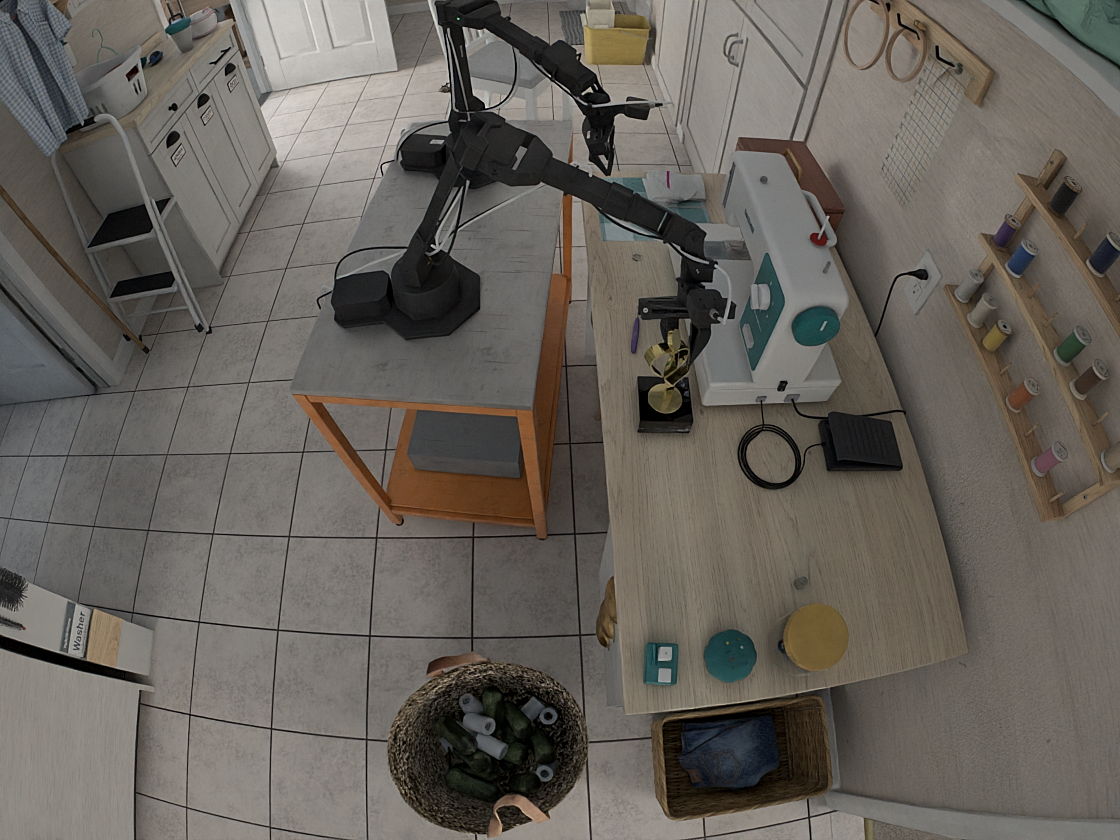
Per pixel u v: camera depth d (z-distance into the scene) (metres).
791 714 1.303
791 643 0.686
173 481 1.688
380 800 1.225
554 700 1.290
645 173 1.321
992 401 0.749
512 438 1.505
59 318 1.525
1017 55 0.551
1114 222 0.459
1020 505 0.681
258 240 2.310
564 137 1.382
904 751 0.919
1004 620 0.693
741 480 0.903
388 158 2.602
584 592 1.541
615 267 1.146
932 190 0.848
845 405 0.978
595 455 1.760
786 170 0.872
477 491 1.534
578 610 1.516
